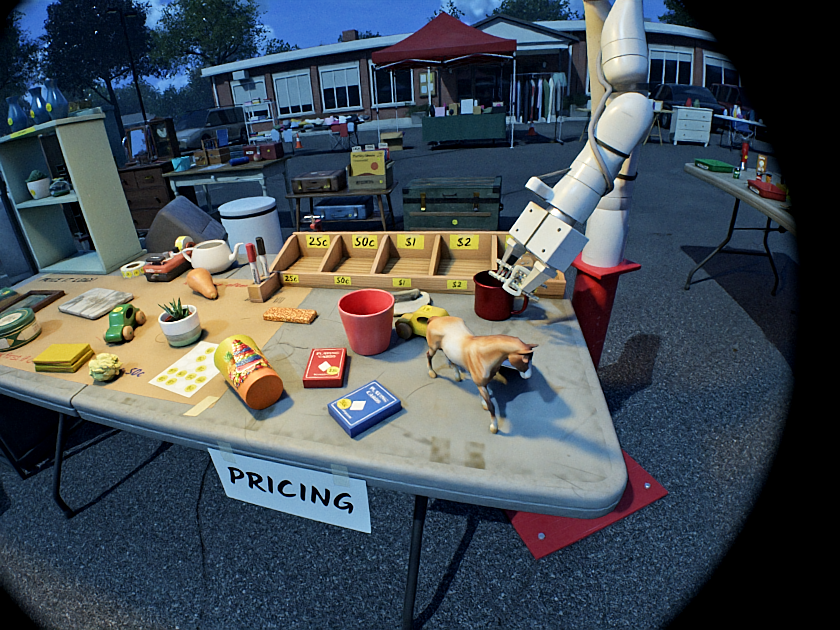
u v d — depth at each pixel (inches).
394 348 29.15
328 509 23.01
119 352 32.50
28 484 55.30
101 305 40.35
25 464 57.95
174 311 32.23
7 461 55.57
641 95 20.06
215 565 43.53
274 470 22.73
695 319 77.38
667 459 48.93
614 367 67.52
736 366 62.54
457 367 24.62
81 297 43.07
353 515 22.54
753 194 59.20
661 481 46.18
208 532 47.54
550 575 38.65
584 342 27.42
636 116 20.10
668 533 39.86
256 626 37.19
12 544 45.39
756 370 60.52
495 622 35.36
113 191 51.07
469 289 35.29
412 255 43.49
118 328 33.62
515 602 36.79
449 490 19.29
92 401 26.74
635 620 32.36
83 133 45.70
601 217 34.25
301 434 22.38
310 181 141.09
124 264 53.85
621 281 96.22
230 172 145.39
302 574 42.04
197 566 43.48
